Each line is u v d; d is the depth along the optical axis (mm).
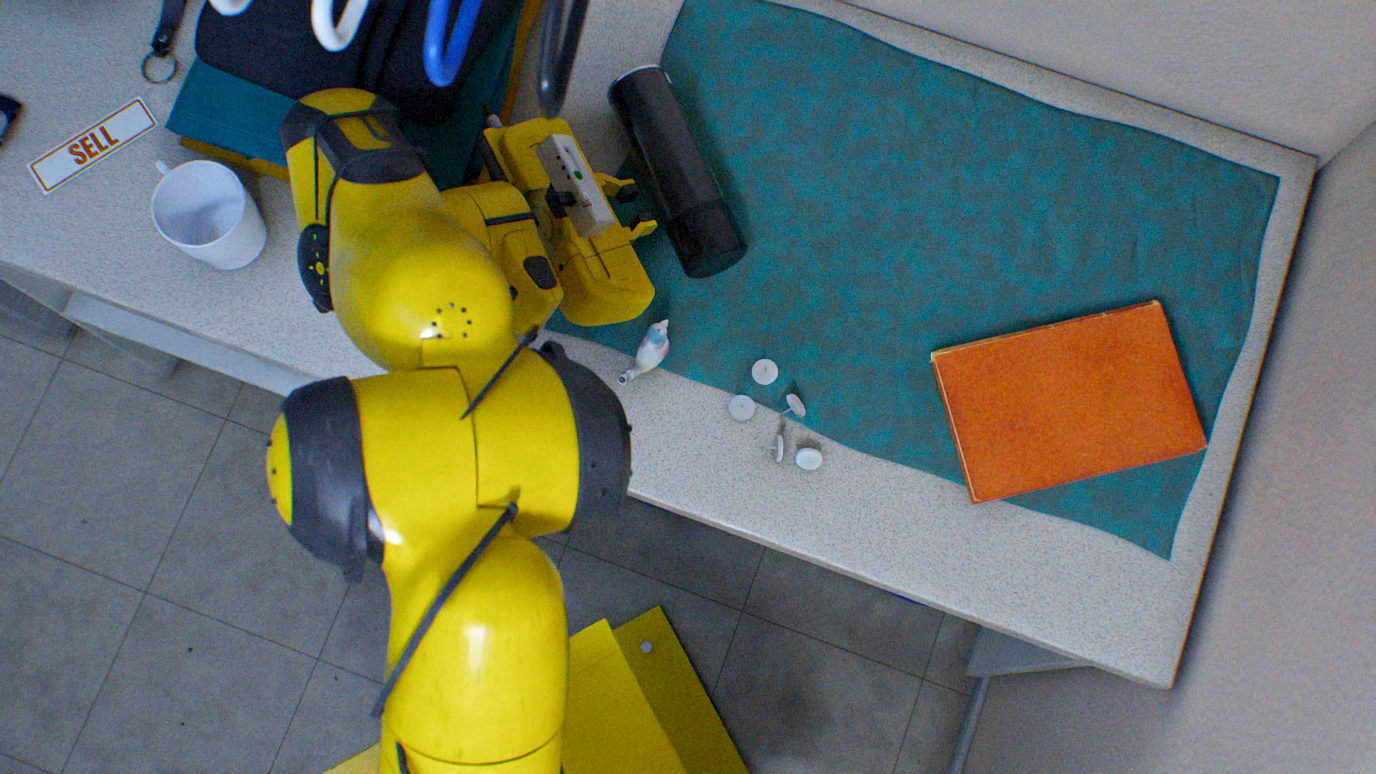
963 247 1258
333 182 926
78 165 1283
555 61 585
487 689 714
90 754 2030
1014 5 1228
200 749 2031
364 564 728
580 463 774
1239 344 1233
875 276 1252
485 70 1240
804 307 1245
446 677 712
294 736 2035
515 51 1284
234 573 2096
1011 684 1845
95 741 2035
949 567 1187
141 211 1273
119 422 2156
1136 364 1205
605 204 1086
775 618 2075
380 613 2080
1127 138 1283
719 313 1244
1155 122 1290
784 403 1221
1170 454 1185
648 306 1246
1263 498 1137
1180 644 1170
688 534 2107
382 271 794
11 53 1314
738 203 1270
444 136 1225
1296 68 1165
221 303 1250
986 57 1308
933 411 1220
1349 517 954
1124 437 1189
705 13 1318
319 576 2094
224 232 1260
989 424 1192
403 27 1186
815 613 2077
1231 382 1227
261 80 1190
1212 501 1200
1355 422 1003
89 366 2179
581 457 774
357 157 919
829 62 1305
